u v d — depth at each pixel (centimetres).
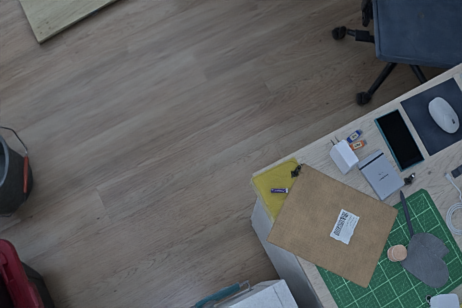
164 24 212.4
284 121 200.4
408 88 206.8
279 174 117.3
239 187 191.8
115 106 200.3
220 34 211.5
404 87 206.9
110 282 179.3
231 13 214.9
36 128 196.5
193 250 184.1
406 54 161.4
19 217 185.2
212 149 196.0
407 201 116.2
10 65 204.9
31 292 140.0
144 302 177.6
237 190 191.4
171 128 198.1
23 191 176.5
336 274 110.6
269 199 115.4
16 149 193.5
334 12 216.9
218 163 194.4
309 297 133.4
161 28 211.7
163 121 198.9
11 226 184.0
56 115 198.4
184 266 182.2
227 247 184.8
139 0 215.9
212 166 194.0
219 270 182.1
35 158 192.7
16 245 181.8
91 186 190.0
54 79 203.3
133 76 204.5
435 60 161.7
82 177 191.0
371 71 208.6
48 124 197.2
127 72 205.0
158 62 206.7
